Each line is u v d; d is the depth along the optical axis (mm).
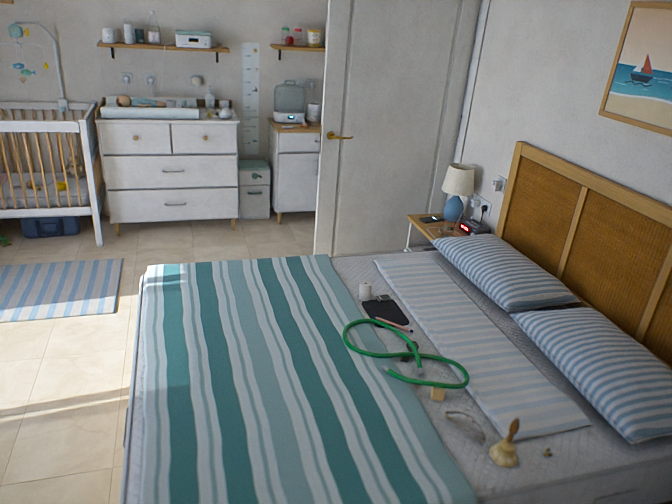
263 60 4190
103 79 3885
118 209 3879
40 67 3788
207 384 1725
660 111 1941
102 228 4117
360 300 2285
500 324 2191
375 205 3443
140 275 3502
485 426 1650
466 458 1528
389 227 3548
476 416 1688
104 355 2732
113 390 2505
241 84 4224
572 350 1860
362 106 3119
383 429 1601
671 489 1662
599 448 1601
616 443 1624
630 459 1576
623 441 1634
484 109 3093
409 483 1425
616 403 1646
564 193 2443
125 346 2812
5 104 3798
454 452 1545
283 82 4309
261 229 4317
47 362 2651
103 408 2395
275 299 2232
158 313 2072
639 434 1567
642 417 1600
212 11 3935
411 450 1533
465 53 3149
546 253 2589
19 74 3771
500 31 2897
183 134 3770
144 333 1948
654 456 1597
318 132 4118
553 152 2547
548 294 2263
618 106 2124
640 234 2051
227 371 1791
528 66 2687
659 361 1819
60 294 3213
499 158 2978
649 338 2040
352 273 2503
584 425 1674
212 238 4096
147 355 1834
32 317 2970
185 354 1857
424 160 3396
